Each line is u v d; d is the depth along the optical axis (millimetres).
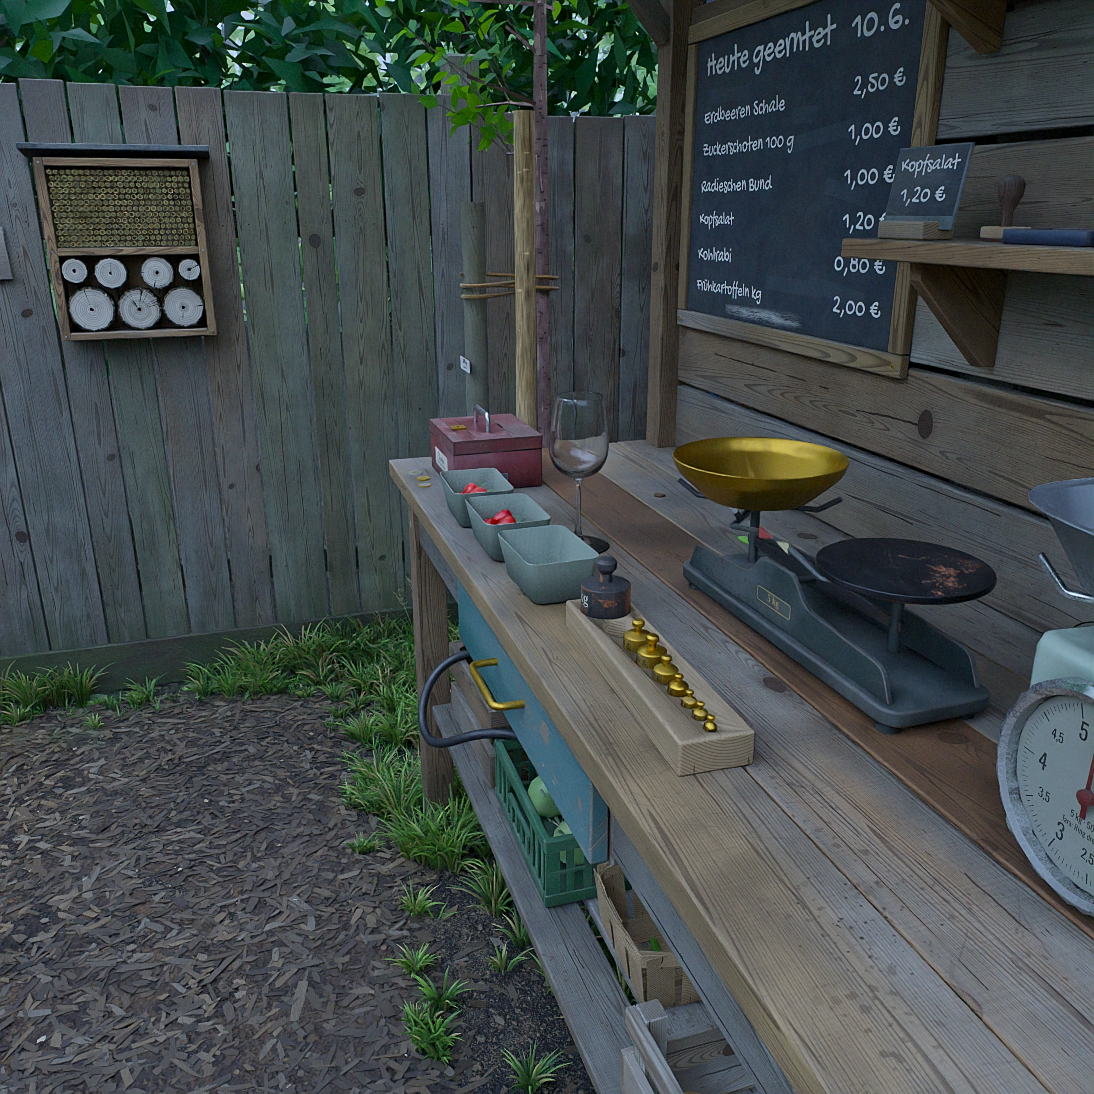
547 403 2419
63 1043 1589
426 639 1942
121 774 2352
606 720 920
